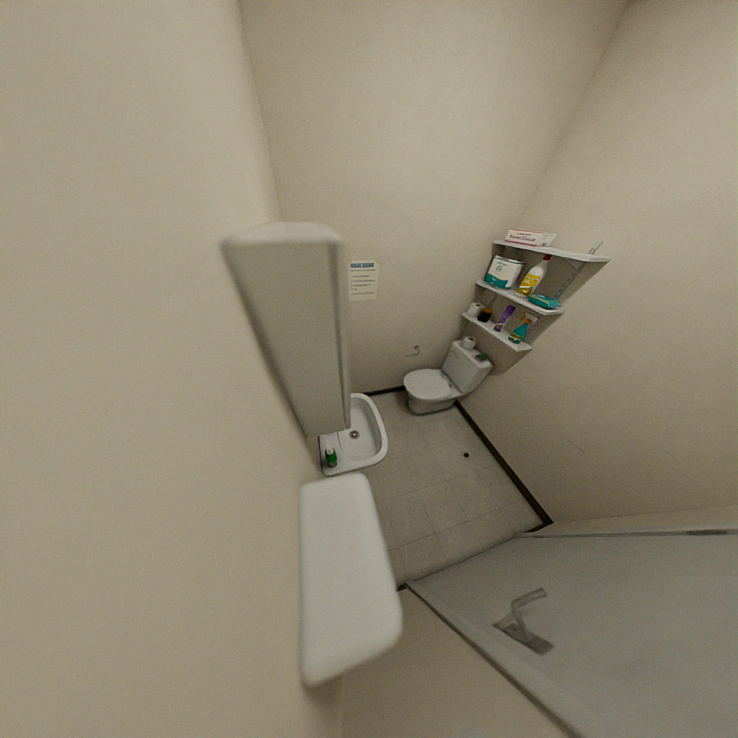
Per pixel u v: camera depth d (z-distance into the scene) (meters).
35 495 0.053
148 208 0.112
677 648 0.296
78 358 0.069
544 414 1.232
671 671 0.270
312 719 0.229
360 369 1.860
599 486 0.997
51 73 0.071
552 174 0.988
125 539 0.074
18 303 0.056
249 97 0.483
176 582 0.092
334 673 0.222
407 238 1.110
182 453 0.111
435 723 0.312
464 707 0.323
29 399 0.056
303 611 0.256
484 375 1.616
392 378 2.102
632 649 0.320
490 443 1.722
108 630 0.063
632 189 0.747
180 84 0.164
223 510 0.139
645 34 0.652
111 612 0.065
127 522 0.076
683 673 0.263
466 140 0.854
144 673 0.071
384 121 0.754
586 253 0.916
